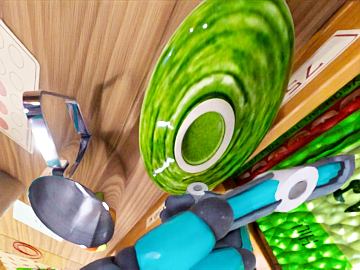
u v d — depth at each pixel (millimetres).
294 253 103
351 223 84
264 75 65
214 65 65
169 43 67
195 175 104
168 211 63
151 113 84
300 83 84
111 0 88
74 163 110
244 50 61
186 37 63
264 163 125
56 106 133
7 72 118
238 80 67
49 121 143
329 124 96
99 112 133
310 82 80
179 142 83
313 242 96
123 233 285
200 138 85
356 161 86
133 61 106
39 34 101
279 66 64
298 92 84
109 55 105
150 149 99
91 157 122
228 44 61
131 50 102
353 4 76
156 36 96
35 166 186
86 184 105
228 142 79
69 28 98
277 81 67
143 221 225
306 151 104
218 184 114
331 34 80
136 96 121
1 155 179
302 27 88
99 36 99
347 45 71
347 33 73
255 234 136
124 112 131
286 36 59
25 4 92
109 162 137
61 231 167
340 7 81
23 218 280
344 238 86
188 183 111
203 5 58
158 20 92
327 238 91
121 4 89
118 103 126
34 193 125
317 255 94
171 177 110
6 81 122
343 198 88
